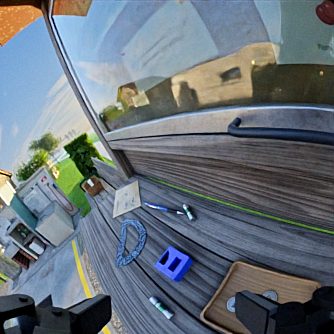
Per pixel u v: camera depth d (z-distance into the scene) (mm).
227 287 144
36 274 1105
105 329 499
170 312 134
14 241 1139
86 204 2458
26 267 1202
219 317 105
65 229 1703
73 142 2024
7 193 1170
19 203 1392
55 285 937
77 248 1465
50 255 1453
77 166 2111
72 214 2252
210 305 124
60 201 1981
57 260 1331
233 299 121
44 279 1021
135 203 432
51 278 1039
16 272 1041
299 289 75
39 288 867
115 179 1153
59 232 1628
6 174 5256
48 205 1899
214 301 130
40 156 8541
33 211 1617
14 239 1151
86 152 2270
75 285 941
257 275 136
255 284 126
